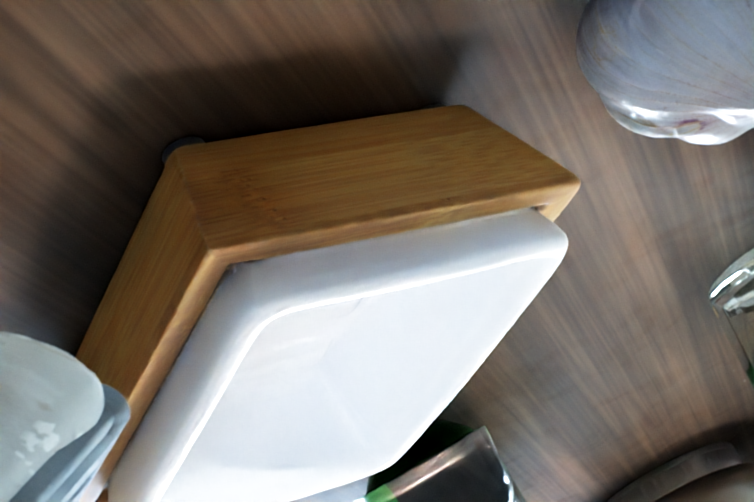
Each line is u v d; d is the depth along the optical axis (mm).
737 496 813
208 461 434
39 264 386
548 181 384
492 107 421
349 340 440
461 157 384
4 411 117
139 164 368
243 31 342
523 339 580
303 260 351
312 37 356
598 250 540
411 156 380
